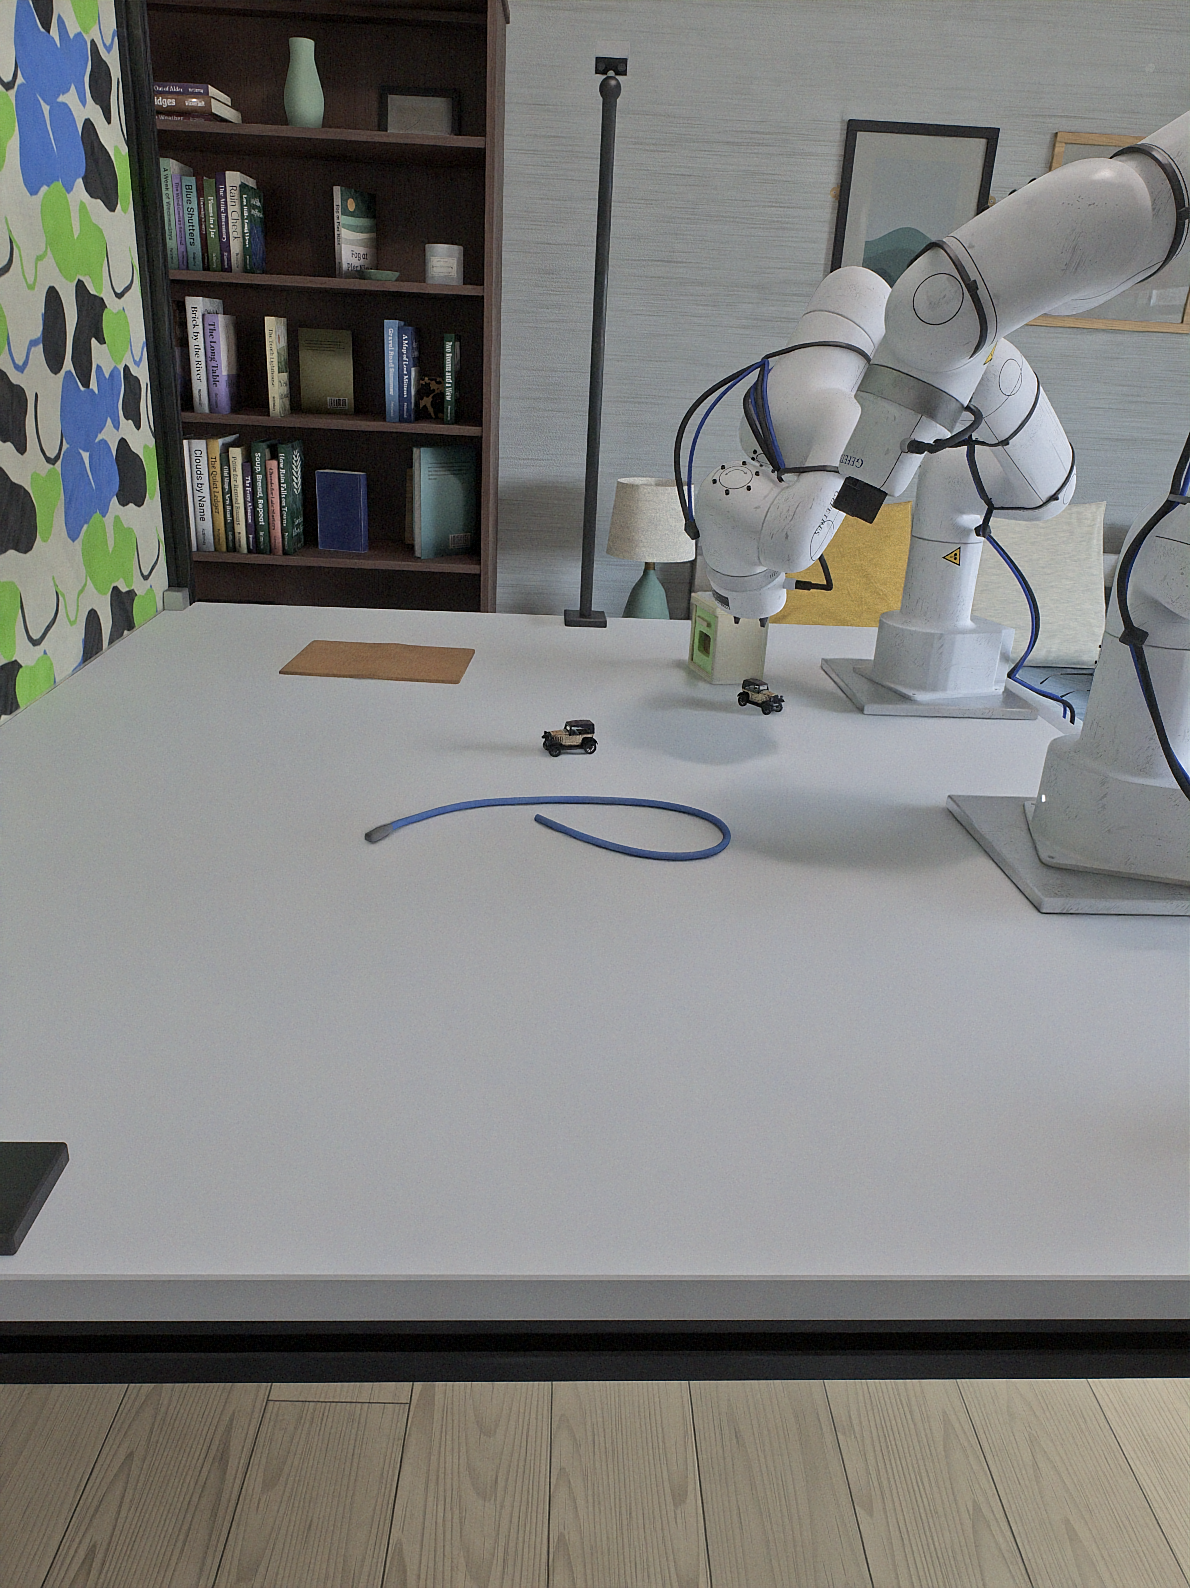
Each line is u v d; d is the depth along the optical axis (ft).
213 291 8.307
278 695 3.934
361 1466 4.307
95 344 4.173
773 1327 1.632
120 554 4.488
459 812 3.034
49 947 2.276
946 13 7.791
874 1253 1.603
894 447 2.584
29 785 3.064
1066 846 2.827
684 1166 1.755
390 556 8.339
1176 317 8.524
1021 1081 2.009
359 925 2.424
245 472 7.970
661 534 8.112
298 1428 4.443
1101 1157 1.824
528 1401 4.607
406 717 3.775
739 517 3.164
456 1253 1.565
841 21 7.801
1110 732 2.750
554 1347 1.643
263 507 8.050
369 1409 4.538
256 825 2.889
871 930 2.516
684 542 8.220
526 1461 4.359
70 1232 1.566
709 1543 4.093
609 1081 1.950
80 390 4.047
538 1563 3.996
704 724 3.861
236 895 2.525
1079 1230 1.666
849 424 3.134
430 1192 1.674
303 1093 1.878
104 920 2.390
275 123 7.907
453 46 7.749
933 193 8.186
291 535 8.155
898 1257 1.598
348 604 9.199
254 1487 4.208
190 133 7.203
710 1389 4.703
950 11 7.787
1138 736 2.709
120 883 2.552
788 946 2.429
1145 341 8.610
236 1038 2.015
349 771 3.280
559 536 9.103
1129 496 9.047
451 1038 2.047
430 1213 1.634
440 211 8.129
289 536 8.144
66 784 3.083
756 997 2.229
